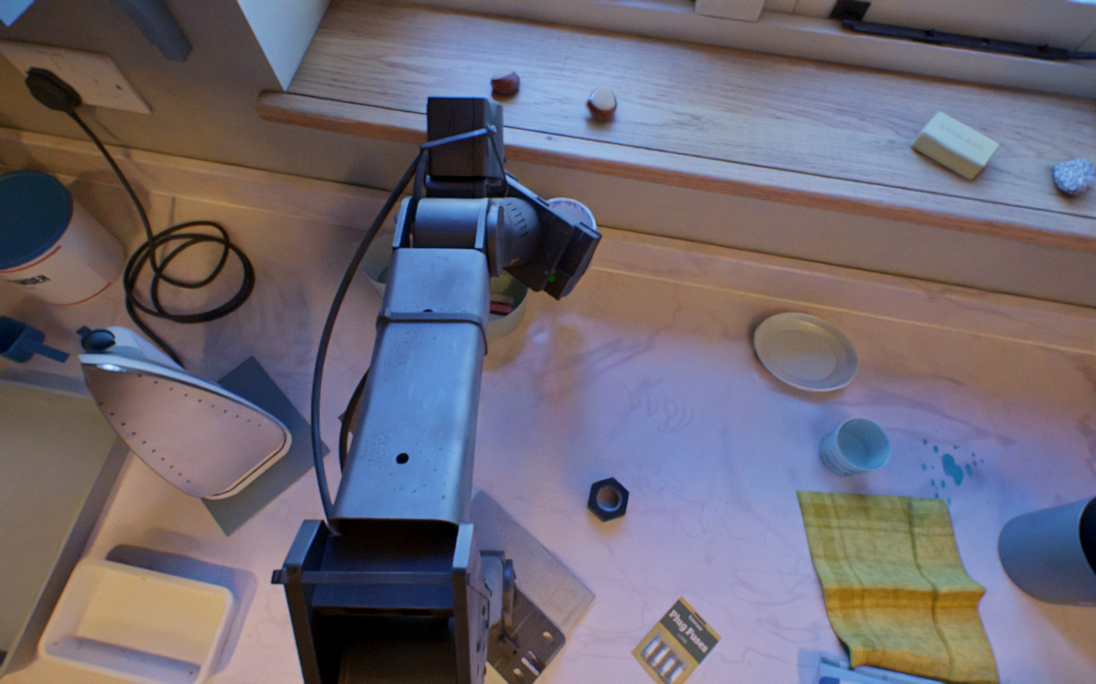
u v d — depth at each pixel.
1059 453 0.741
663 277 0.834
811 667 0.648
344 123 0.664
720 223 0.738
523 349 0.796
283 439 0.715
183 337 0.802
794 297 0.815
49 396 0.740
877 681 0.621
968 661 0.639
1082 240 0.604
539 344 0.799
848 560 0.687
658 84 0.679
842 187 0.622
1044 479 0.728
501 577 0.509
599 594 0.676
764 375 0.781
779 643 0.657
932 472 0.731
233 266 0.846
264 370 0.780
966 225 0.617
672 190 0.700
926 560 0.687
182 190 0.877
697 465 0.735
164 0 0.591
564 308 0.820
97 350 0.533
